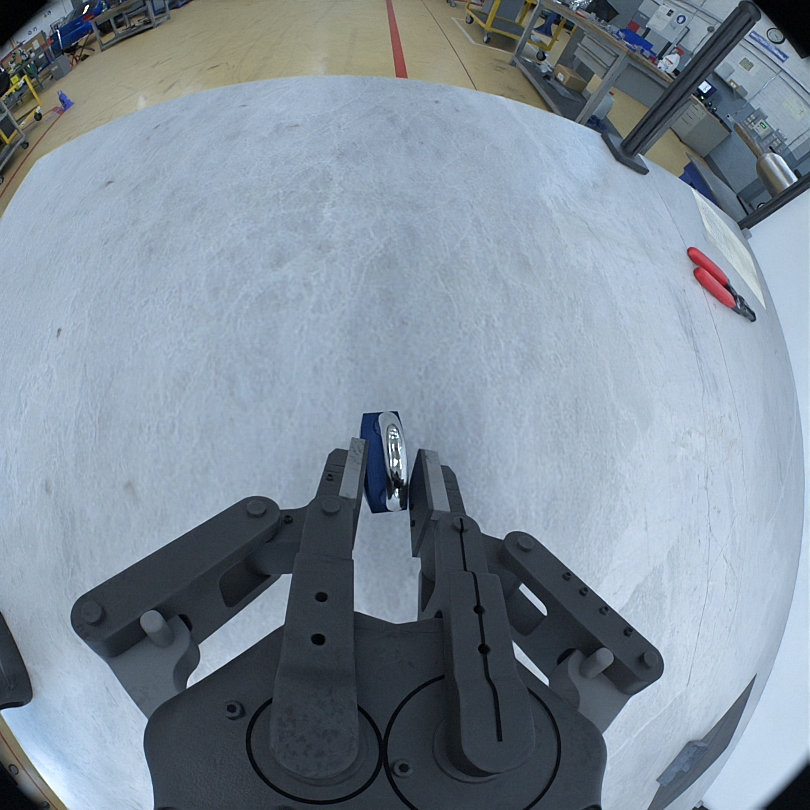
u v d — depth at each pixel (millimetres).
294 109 211
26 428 129
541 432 187
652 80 862
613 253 232
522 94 1670
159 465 149
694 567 193
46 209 154
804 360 279
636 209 259
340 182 199
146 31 1530
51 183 158
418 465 120
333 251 187
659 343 222
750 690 184
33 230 149
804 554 238
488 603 57
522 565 74
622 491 190
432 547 86
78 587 120
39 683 81
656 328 225
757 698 186
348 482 95
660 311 231
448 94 248
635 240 244
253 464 159
